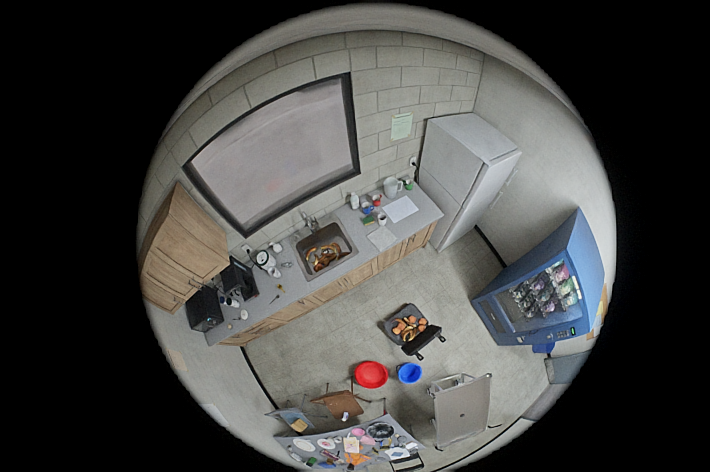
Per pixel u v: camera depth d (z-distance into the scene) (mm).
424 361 2100
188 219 712
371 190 2037
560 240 969
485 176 1289
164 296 690
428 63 927
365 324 2336
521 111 1068
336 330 2302
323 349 2188
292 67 606
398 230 1847
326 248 1969
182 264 762
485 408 1160
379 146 1560
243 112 672
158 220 479
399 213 1924
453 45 740
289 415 1358
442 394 1348
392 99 1172
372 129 1359
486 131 1421
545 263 985
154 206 484
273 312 1529
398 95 1157
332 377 2019
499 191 1911
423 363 2089
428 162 1834
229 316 1476
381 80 975
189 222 719
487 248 2724
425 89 1184
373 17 116
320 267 1814
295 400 1807
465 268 2607
